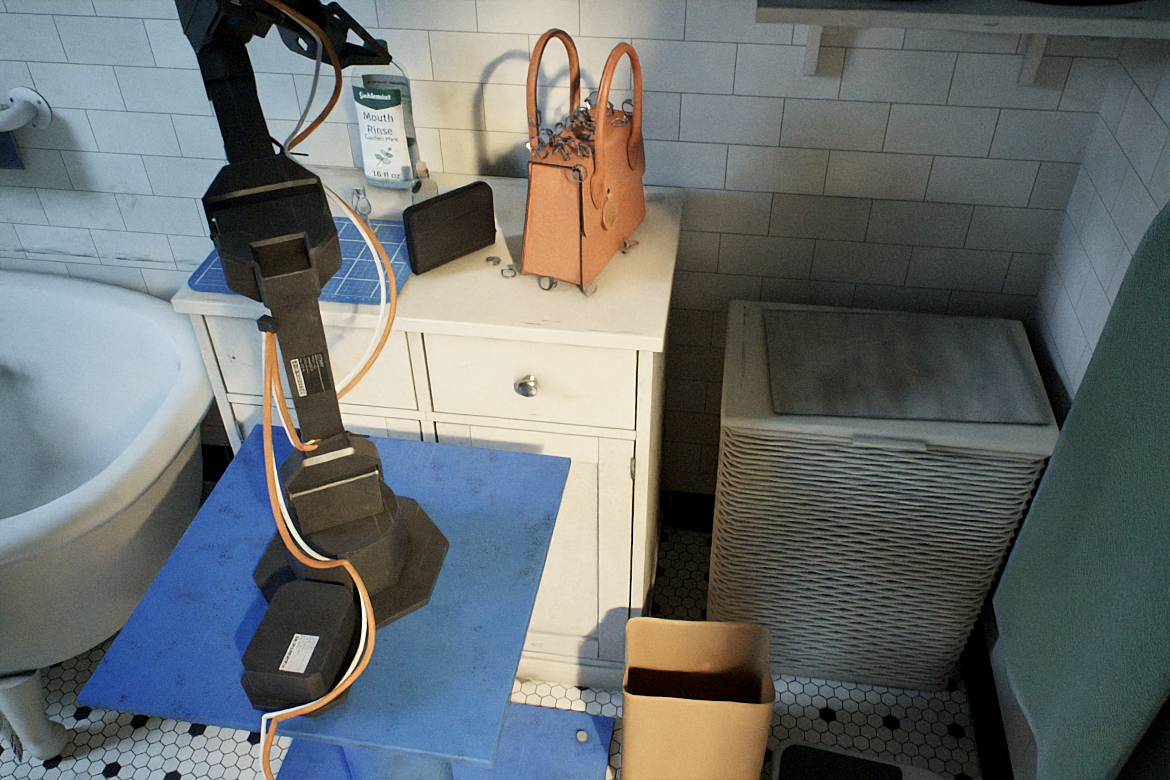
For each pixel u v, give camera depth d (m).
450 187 1.555
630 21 1.424
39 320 1.828
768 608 1.666
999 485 1.402
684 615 1.884
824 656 1.717
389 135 1.485
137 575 1.574
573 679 1.753
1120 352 0.945
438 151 1.604
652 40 1.437
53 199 1.785
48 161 1.735
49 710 1.739
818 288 1.656
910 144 1.475
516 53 1.481
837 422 1.375
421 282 1.338
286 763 1.640
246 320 1.332
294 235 0.809
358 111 1.477
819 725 1.697
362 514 1.055
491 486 1.209
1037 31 1.086
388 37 1.496
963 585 1.552
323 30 0.972
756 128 1.497
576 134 1.303
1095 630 0.968
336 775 1.622
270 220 0.825
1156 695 0.826
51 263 1.881
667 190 1.538
